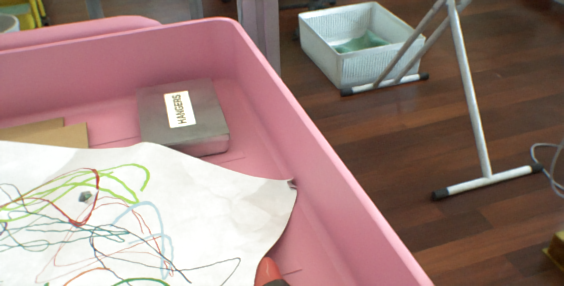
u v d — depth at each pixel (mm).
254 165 435
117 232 368
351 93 1931
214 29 512
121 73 507
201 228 367
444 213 1422
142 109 469
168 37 502
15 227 381
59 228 373
